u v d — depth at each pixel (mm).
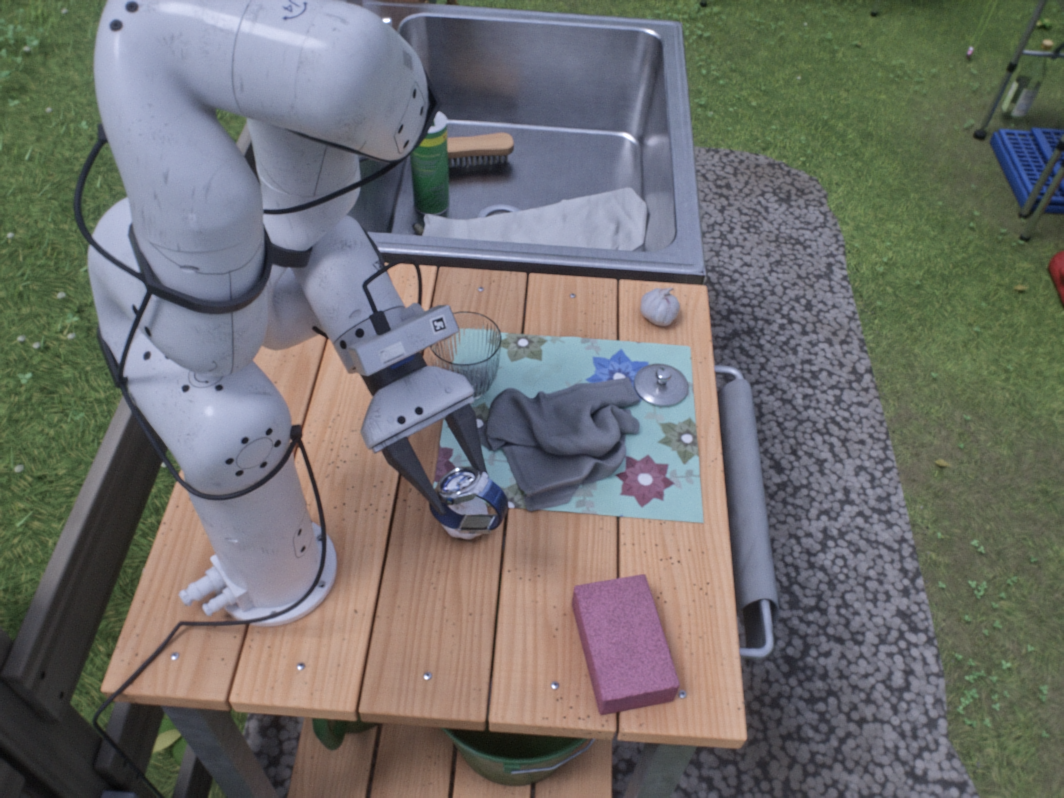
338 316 807
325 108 551
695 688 892
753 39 3372
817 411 2240
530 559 976
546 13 1715
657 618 895
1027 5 3660
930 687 1797
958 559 1989
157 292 604
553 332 1191
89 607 1050
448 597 943
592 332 1194
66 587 993
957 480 2126
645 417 1105
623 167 1786
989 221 2751
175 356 654
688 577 970
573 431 1040
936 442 2196
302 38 540
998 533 2037
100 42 543
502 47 1740
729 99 3113
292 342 884
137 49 542
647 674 857
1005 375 2347
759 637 1097
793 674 1803
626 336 1192
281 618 909
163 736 1605
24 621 946
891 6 3599
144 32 544
